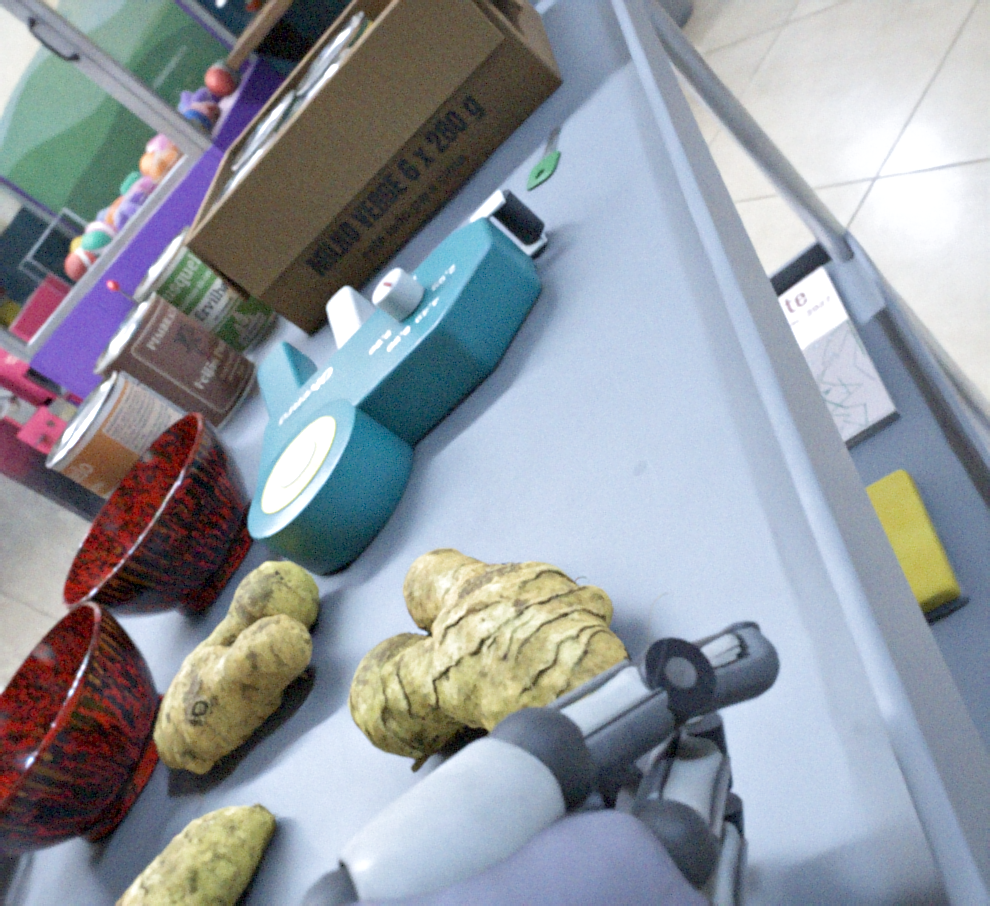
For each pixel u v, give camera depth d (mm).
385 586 401
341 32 720
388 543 421
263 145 694
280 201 626
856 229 1744
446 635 277
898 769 197
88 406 658
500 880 131
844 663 220
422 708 286
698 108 2501
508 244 453
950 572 605
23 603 3386
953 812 163
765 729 225
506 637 263
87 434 601
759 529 263
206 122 2290
